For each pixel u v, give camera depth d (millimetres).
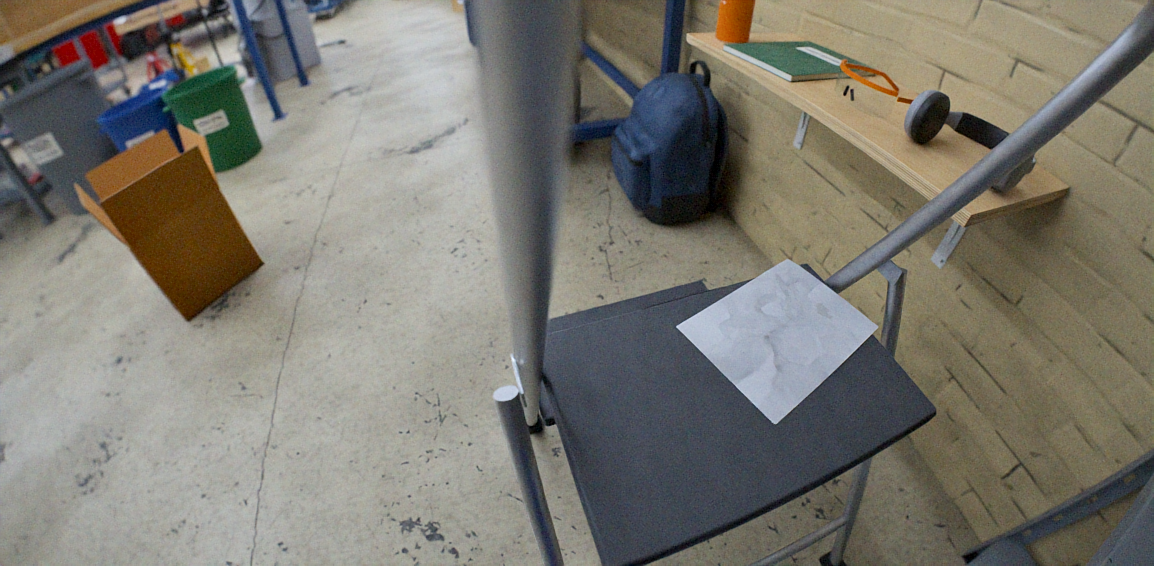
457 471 799
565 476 792
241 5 1782
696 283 845
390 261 1266
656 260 1244
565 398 408
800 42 813
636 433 379
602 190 1521
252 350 1012
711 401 400
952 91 583
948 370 685
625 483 345
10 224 1614
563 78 93
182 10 4084
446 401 917
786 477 338
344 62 3038
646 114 1200
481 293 1161
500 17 76
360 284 1195
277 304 1137
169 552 618
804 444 360
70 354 964
